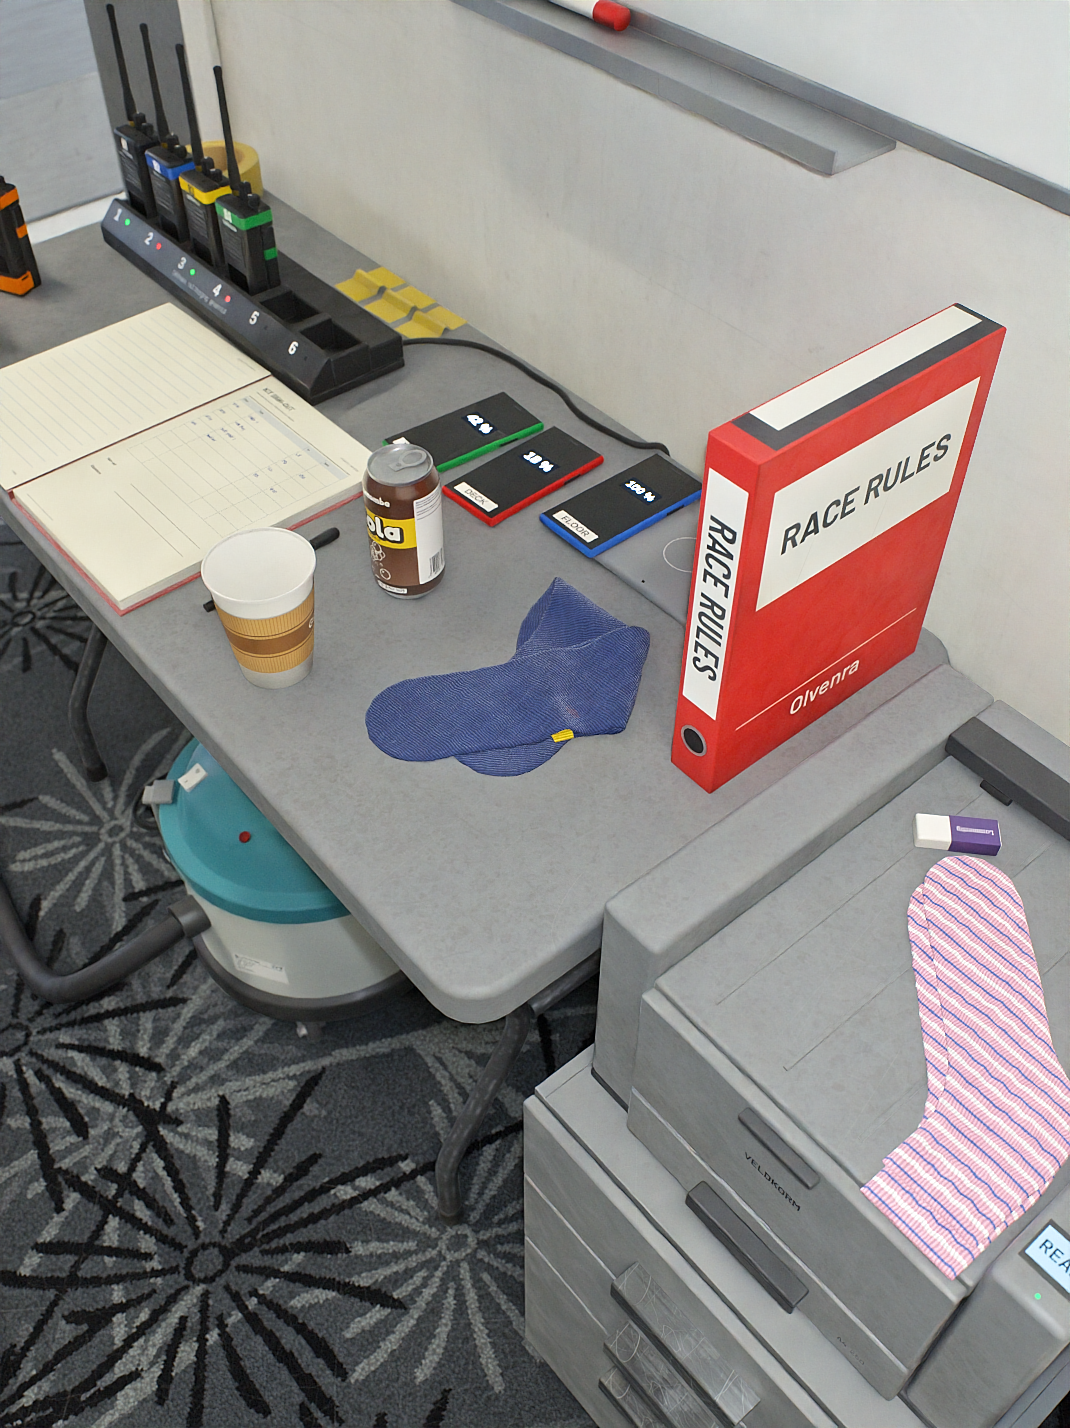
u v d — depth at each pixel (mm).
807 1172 779
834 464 877
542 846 1013
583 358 1447
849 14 968
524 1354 1463
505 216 1434
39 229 3202
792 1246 858
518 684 1118
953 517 1143
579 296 1401
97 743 2074
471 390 1425
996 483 1089
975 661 1204
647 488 1276
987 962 861
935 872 911
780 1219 853
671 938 846
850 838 937
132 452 1328
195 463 1315
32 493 1283
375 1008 1686
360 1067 1701
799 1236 842
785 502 863
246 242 1426
